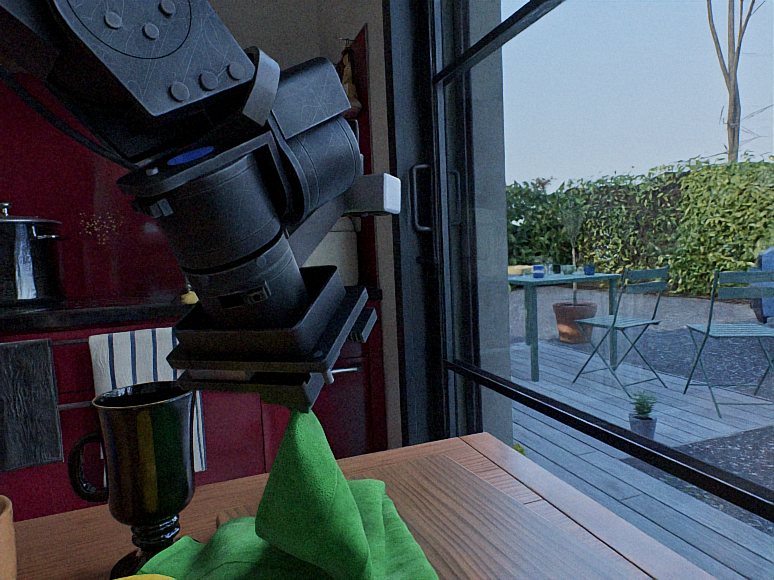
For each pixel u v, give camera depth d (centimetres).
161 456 40.4
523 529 41.8
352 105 137.8
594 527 46.0
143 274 172.4
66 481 117.5
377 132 134.3
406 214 121.3
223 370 28.3
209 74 22.5
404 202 121.0
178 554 43.1
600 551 42.5
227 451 129.2
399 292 123.7
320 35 185.5
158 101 21.3
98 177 166.4
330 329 27.8
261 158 26.4
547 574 36.1
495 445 65.3
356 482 46.8
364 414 141.1
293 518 32.5
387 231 132.3
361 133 145.5
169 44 21.6
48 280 141.5
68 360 116.2
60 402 116.2
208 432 127.4
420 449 65.1
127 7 20.5
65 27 19.5
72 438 117.4
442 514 44.6
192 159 24.0
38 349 109.9
